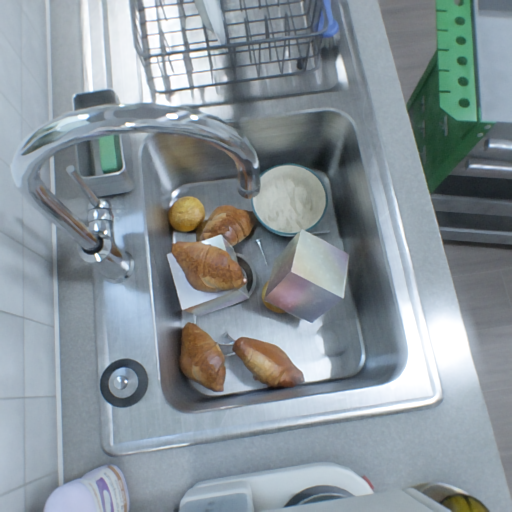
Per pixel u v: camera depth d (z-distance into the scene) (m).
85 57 0.800
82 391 0.653
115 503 0.558
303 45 0.818
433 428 0.641
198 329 0.828
